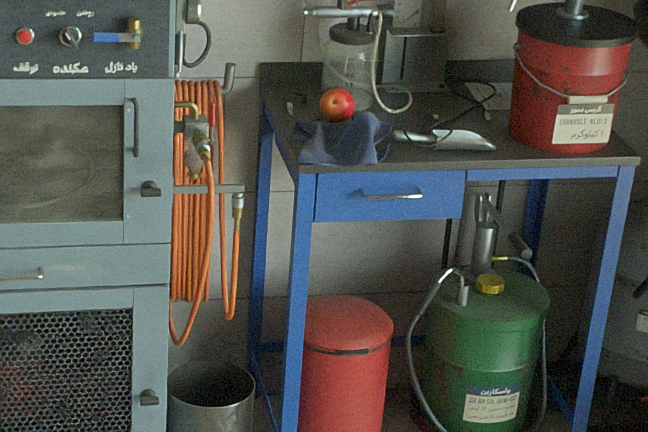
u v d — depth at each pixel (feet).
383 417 11.872
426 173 9.608
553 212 11.746
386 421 11.822
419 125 10.118
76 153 9.890
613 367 11.124
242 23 10.480
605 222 11.010
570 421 11.121
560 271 12.031
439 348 10.961
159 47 8.565
